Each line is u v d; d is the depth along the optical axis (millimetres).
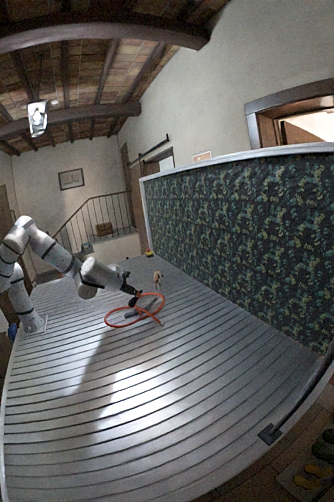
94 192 4316
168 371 671
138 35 794
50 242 734
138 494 191
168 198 1432
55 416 423
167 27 749
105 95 2077
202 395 533
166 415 469
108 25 613
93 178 4214
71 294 1346
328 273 507
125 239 4092
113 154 4264
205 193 1024
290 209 598
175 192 1314
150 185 1675
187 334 868
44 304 1211
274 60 626
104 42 958
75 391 554
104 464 280
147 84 1990
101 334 903
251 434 349
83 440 354
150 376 641
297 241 604
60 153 3675
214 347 766
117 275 883
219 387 554
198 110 1413
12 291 819
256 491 373
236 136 1169
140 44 1101
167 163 4142
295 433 702
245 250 868
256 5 405
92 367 686
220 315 958
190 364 682
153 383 607
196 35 849
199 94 1316
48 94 1549
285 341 686
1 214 1807
